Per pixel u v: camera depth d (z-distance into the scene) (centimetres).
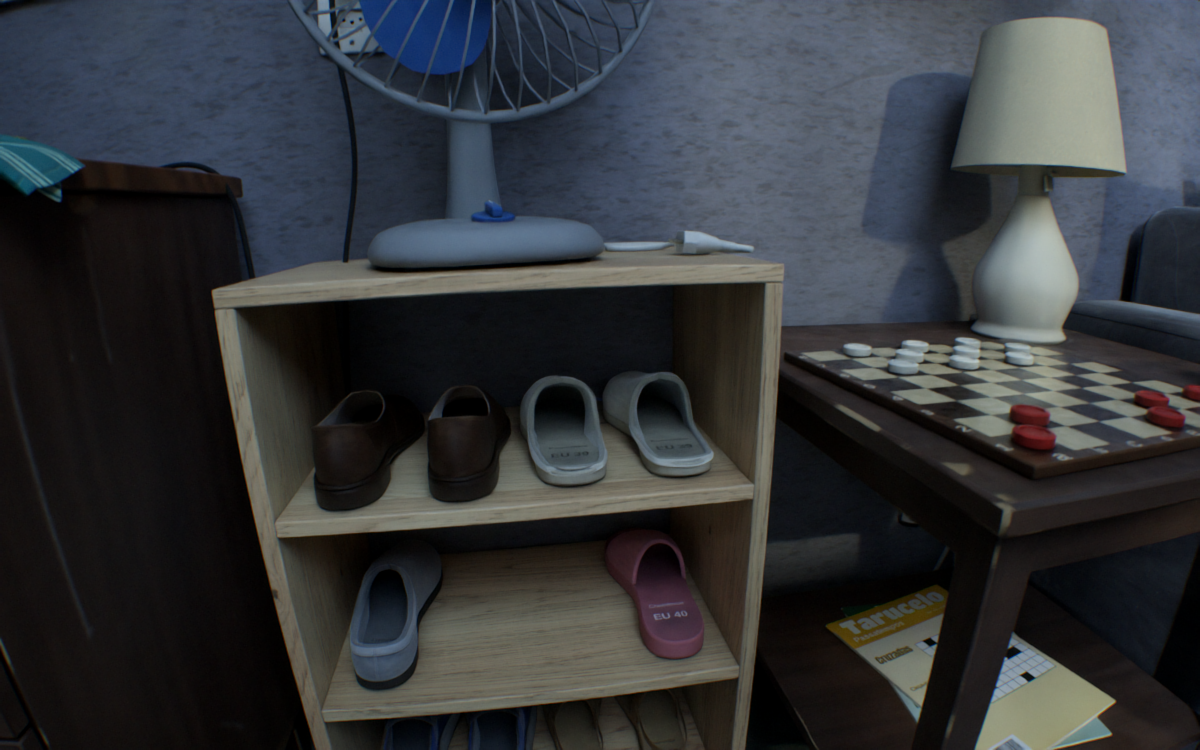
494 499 51.8
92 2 56.5
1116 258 86.2
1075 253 84.7
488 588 73.5
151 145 62.4
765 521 54.7
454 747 73.4
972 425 37.6
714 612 66.9
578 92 51.6
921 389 45.7
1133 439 34.2
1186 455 33.5
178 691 44.2
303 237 68.4
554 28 66.1
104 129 60.9
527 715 74.0
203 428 53.4
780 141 73.6
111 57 58.8
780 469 86.8
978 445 35.2
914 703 60.3
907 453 37.1
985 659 35.2
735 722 61.5
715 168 73.4
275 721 62.3
